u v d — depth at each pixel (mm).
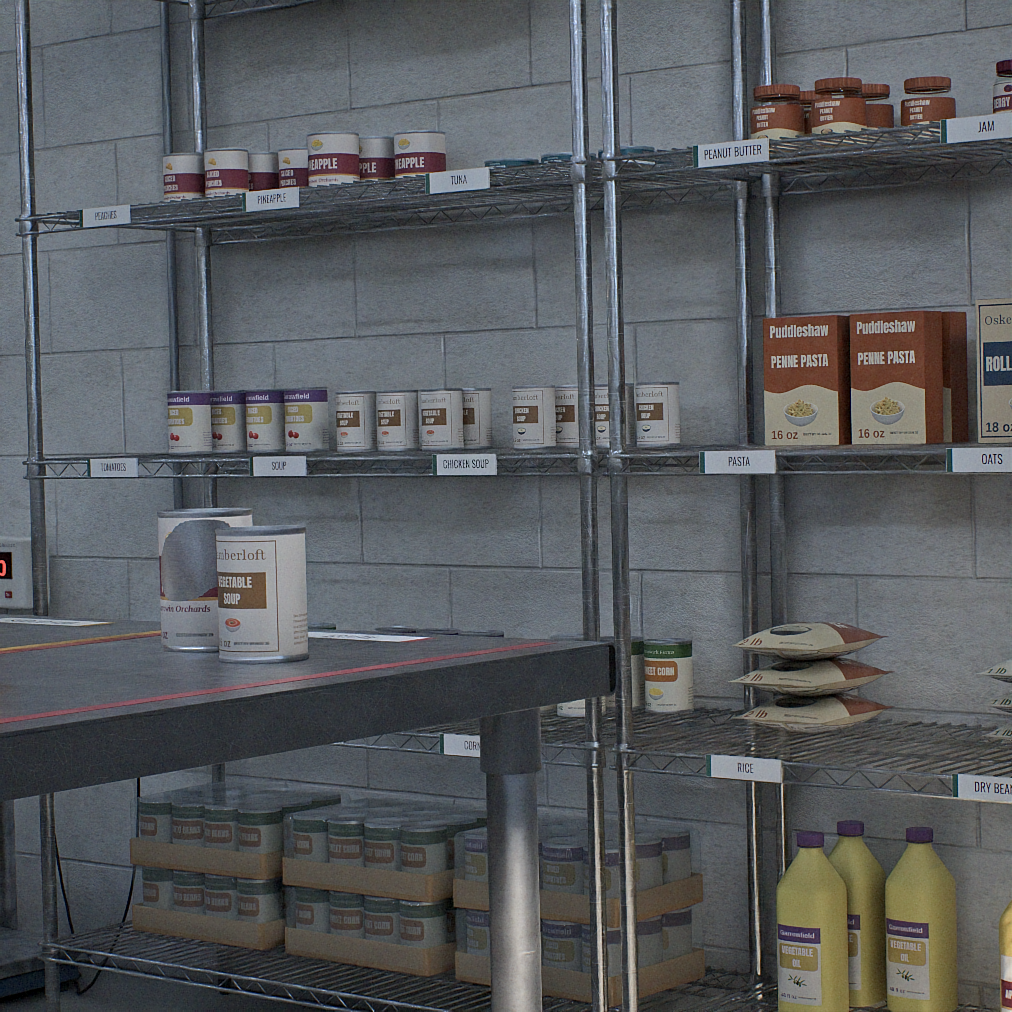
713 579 3989
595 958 3578
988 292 3665
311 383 4513
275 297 4559
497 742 1961
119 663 1911
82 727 1545
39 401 4286
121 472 4134
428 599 4363
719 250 3954
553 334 4167
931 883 3615
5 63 4991
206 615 1986
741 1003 3992
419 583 4374
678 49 3986
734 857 3988
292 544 1893
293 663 1878
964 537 3708
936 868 3634
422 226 4298
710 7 3945
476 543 4290
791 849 3878
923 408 3528
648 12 4019
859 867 3694
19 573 4837
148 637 2139
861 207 3791
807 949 3600
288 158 4336
